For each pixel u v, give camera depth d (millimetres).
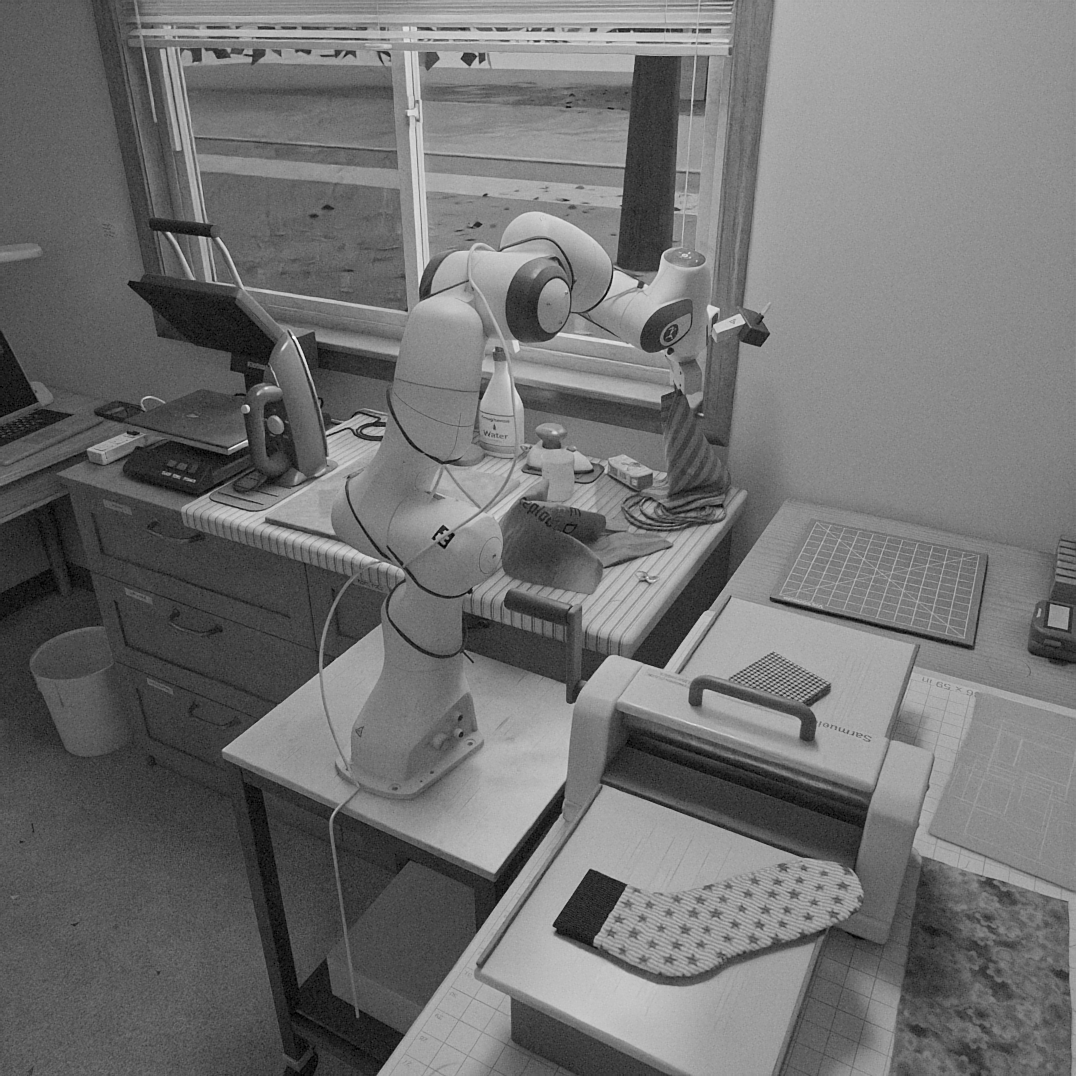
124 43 2215
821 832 963
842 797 957
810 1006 895
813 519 1772
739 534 1982
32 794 2422
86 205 2498
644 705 1018
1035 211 1488
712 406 1878
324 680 1525
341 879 2181
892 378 1700
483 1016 887
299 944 2029
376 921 1695
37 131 2469
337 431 2165
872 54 1503
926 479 1747
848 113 1554
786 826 970
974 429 1669
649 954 828
